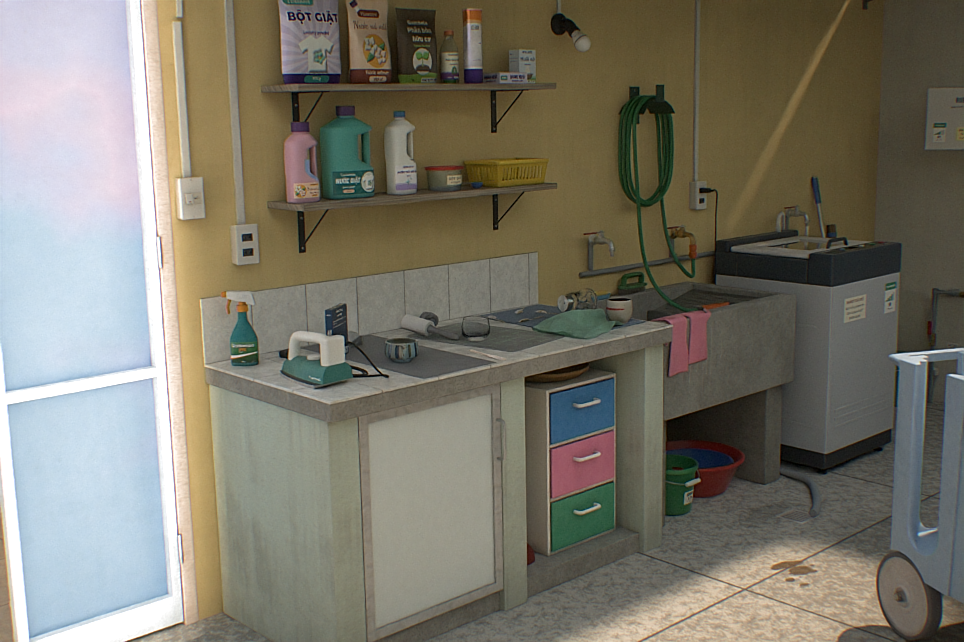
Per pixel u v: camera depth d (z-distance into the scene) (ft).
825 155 18.622
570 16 14.307
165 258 10.985
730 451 15.613
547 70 14.148
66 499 10.729
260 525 11.077
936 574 10.432
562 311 13.213
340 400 9.918
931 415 18.723
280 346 11.955
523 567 11.894
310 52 11.360
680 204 16.232
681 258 16.255
